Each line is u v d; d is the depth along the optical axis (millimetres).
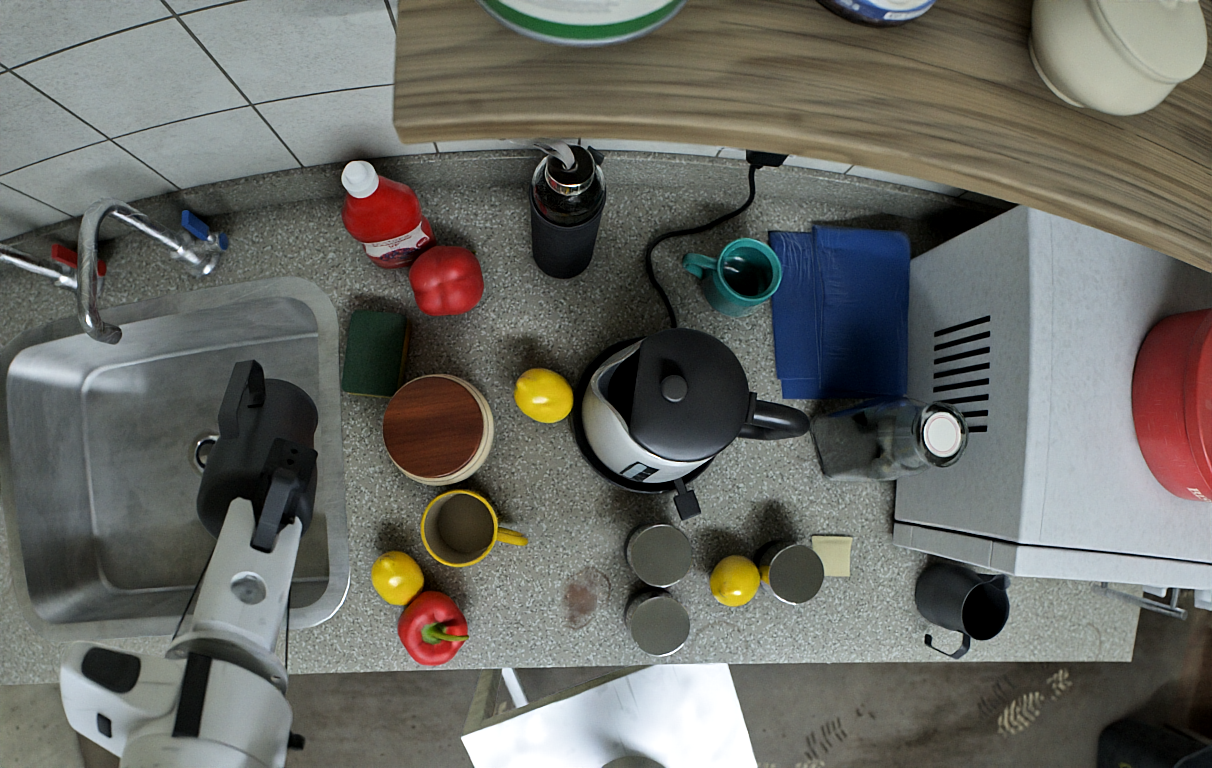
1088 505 538
